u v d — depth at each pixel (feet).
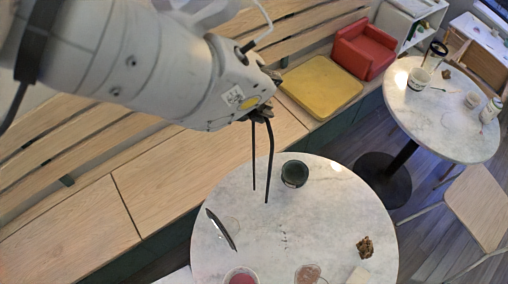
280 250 2.331
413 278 4.294
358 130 6.083
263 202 2.579
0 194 3.014
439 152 2.879
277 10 3.756
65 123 2.956
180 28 0.581
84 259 3.143
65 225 3.381
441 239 4.653
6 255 3.043
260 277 2.206
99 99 0.511
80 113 3.185
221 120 0.942
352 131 6.067
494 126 3.102
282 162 2.817
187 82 0.598
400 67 3.669
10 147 2.548
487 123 3.057
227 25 3.424
